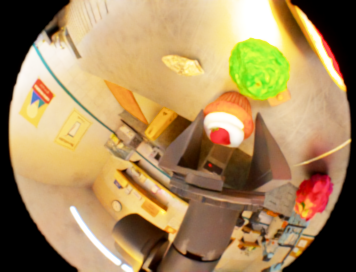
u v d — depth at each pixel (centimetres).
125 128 167.9
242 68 5.3
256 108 11.6
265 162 6.1
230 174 112.4
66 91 59.0
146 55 15.0
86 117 103.5
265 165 6.0
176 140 9.9
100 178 164.5
